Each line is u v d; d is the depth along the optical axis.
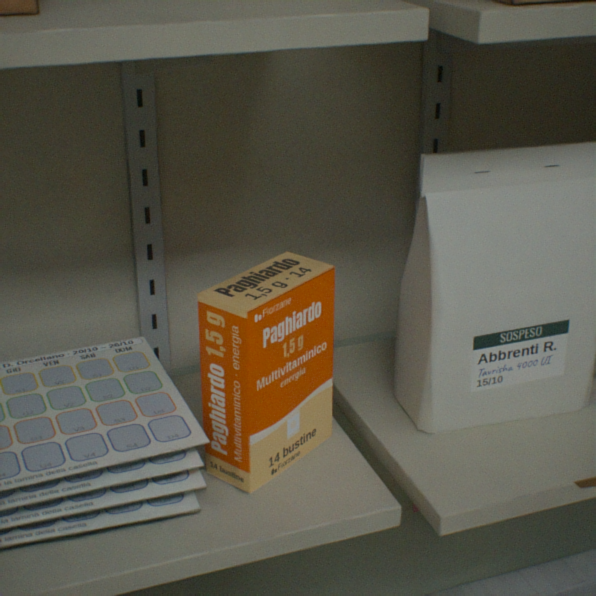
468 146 0.876
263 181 0.818
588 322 0.750
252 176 0.813
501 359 0.737
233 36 0.505
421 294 0.732
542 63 0.869
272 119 0.799
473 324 0.724
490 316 0.725
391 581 1.058
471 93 0.856
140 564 0.621
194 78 0.762
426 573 1.072
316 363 0.712
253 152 0.804
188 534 0.648
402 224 0.883
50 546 0.637
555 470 0.716
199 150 0.787
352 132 0.829
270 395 0.675
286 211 0.837
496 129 0.879
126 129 0.748
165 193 0.791
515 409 0.769
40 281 0.783
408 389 0.776
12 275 0.773
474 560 1.091
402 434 0.760
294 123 0.807
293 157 0.819
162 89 0.757
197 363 0.864
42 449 0.638
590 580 1.101
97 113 0.746
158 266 0.801
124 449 0.638
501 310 0.726
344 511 0.671
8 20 0.497
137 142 0.754
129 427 0.662
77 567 0.618
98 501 0.634
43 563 0.621
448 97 0.835
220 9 0.533
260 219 0.831
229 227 0.823
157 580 0.626
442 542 1.062
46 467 0.619
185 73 0.758
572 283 0.736
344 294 0.891
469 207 0.712
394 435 0.759
